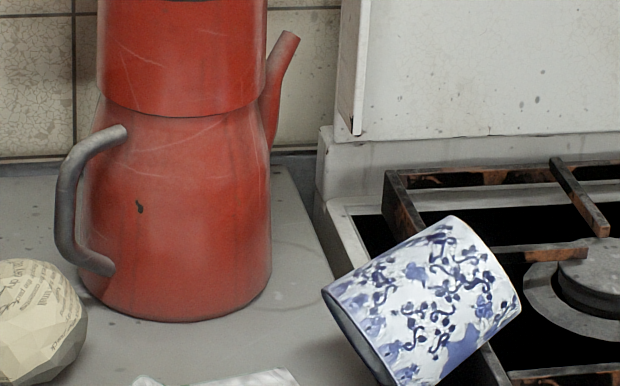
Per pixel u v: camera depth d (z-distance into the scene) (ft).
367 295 2.740
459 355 2.780
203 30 2.800
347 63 3.276
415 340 2.717
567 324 3.157
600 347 3.100
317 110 3.638
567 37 3.436
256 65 2.927
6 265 2.804
